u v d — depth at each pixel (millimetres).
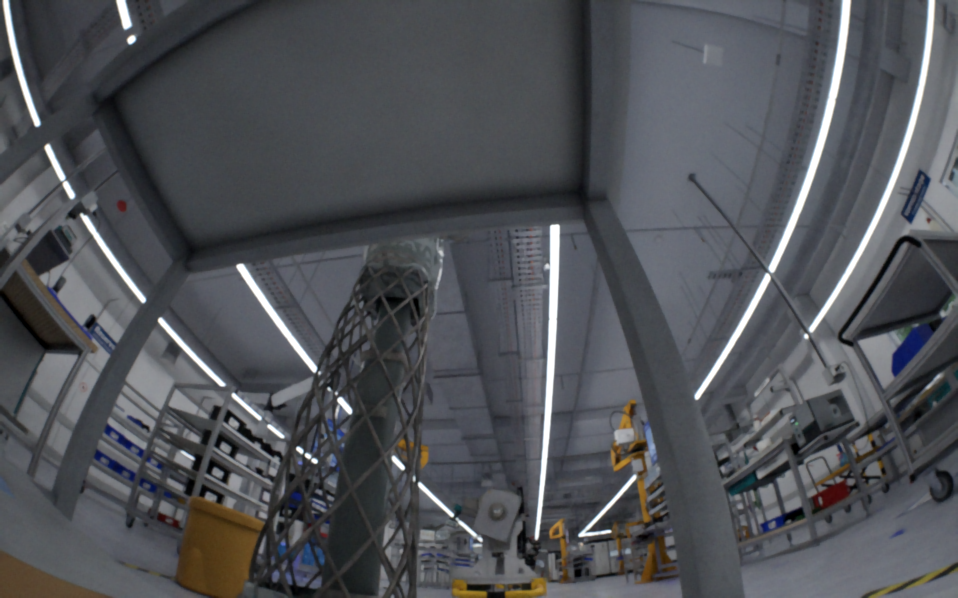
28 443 613
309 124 539
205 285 5790
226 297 6032
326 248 739
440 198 658
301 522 3384
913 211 2761
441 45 458
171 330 4815
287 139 555
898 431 691
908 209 2867
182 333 5849
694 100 3519
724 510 240
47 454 2538
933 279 784
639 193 4543
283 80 475
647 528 3408
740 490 2489
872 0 1404
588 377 7865
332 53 453
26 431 660
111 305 4631
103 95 364
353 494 506
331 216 680
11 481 116
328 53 453
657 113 3707
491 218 633
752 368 7953
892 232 3326
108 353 4453
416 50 462
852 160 2954
